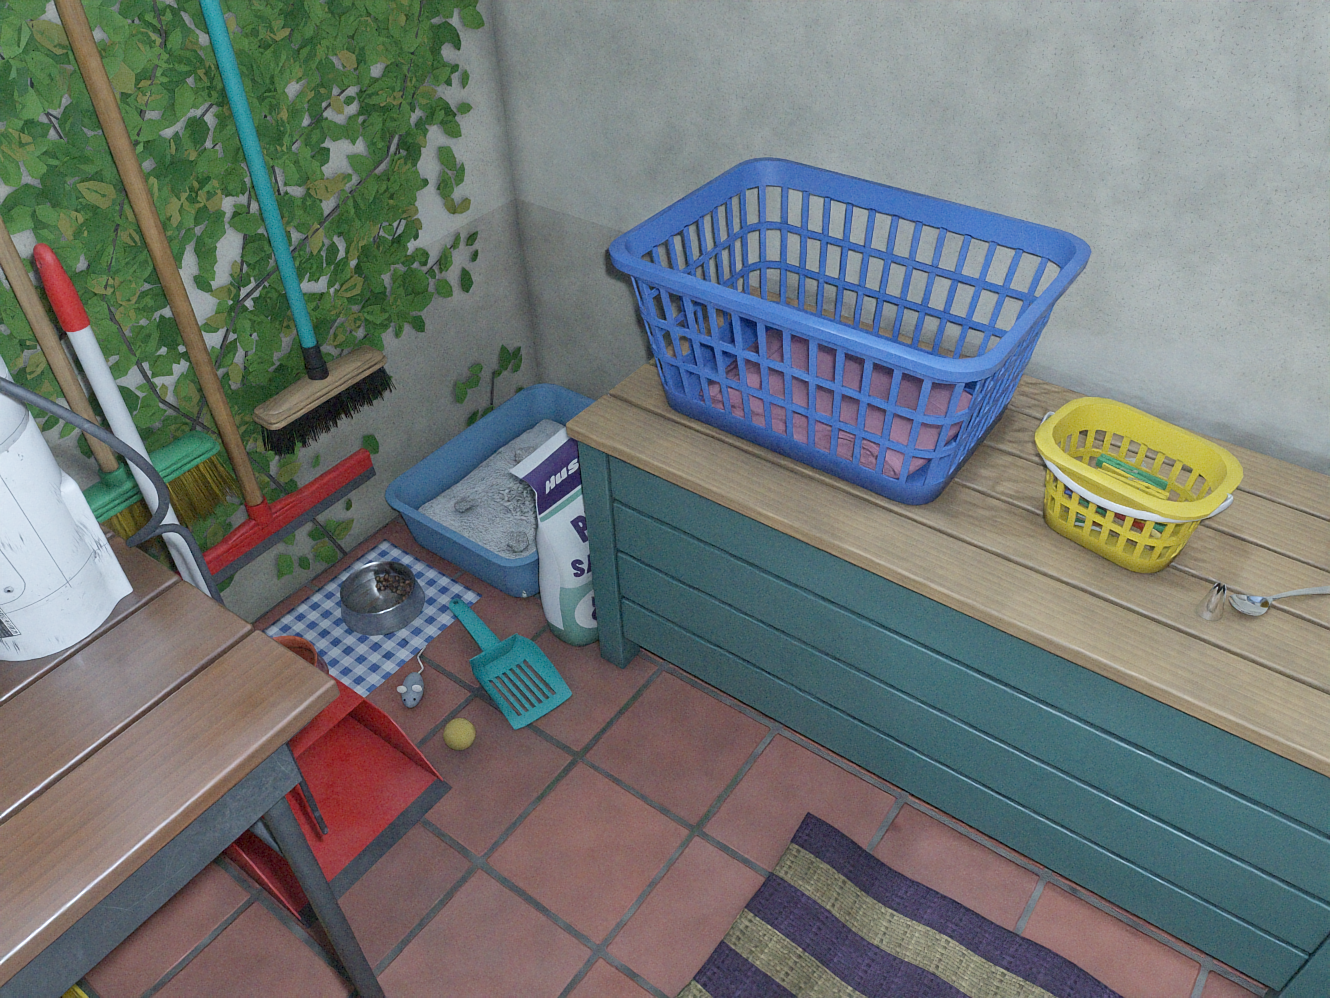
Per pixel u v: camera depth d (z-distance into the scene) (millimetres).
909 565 1057
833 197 1287
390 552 1748
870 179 1334
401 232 1585
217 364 1396
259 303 1416
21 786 559
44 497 592
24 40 1052
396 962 1207
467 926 1239
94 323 1232
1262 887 1013
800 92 1324
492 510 1760
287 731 594
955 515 1114
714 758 1417
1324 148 1005
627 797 1373
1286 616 990
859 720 1274
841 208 1385
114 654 632
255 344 1436
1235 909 1053
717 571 1270
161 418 1364
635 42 1435
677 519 1261
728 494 1151
